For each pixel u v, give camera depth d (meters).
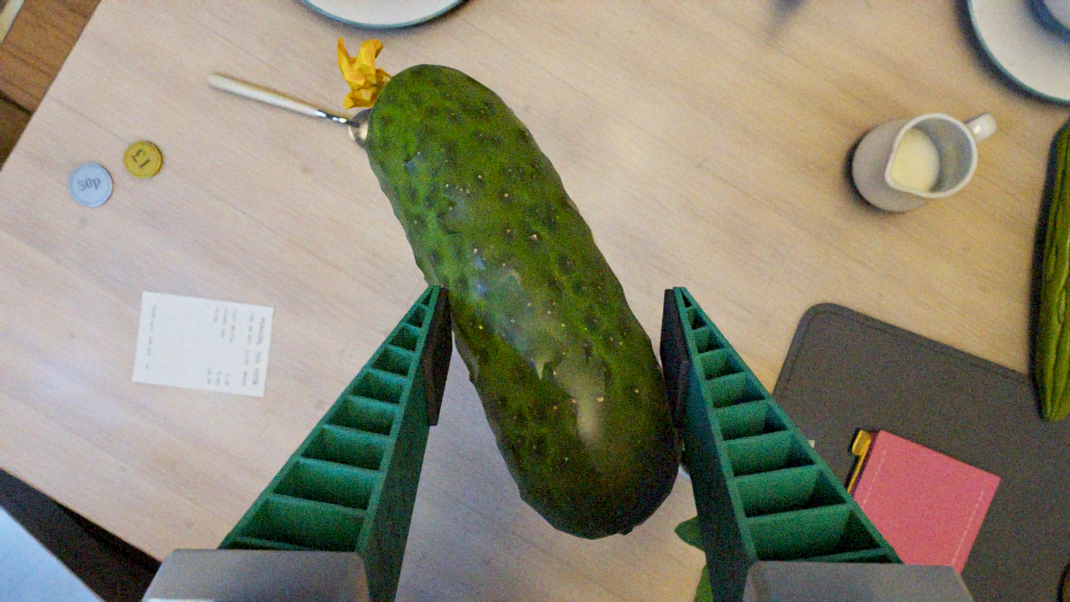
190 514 0.498
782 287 0.499
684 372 0.171
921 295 0.500
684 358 0.171
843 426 0.500
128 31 0.488
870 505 0.487
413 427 0.163
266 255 0.494
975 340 0.502
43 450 0.496
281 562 0.114
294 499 0.131
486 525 0.501
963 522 0.488
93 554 0.632
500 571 0.502
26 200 0.490
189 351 0.495
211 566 0.114
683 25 0.493
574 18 0.491
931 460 0.487
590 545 0.503
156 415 0.496
